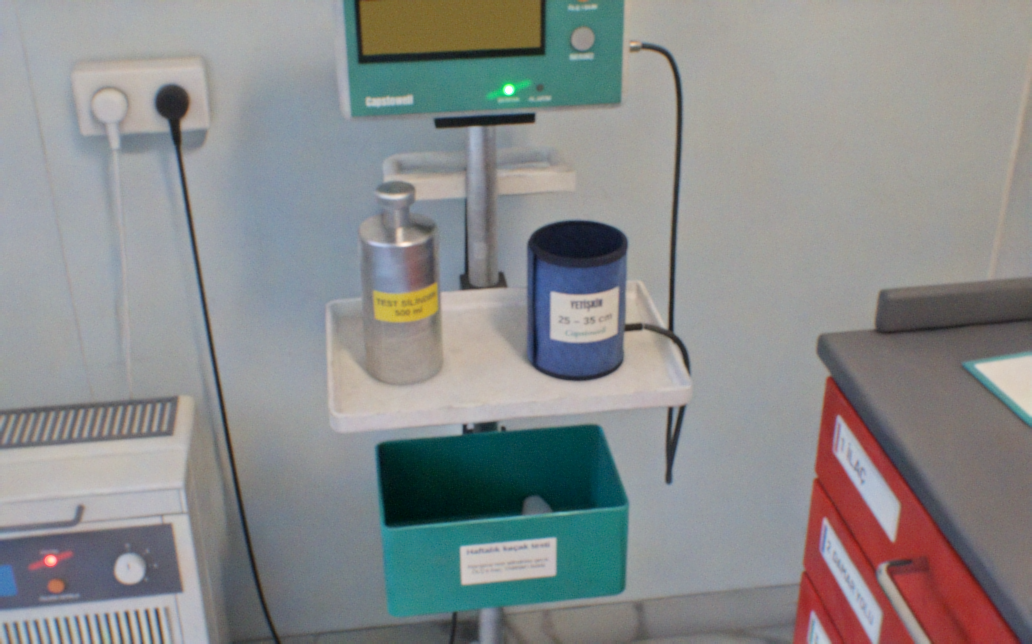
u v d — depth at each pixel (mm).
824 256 1839
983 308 1072
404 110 1249
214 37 1567
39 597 1597
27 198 1627
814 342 1906
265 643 2017
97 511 1552
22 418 1674
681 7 1635
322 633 2028
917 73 1726
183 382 1784
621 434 1934
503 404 1215
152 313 1728
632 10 1627
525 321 1386
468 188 1369
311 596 1992
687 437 1954
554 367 1279
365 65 1222
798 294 1863
